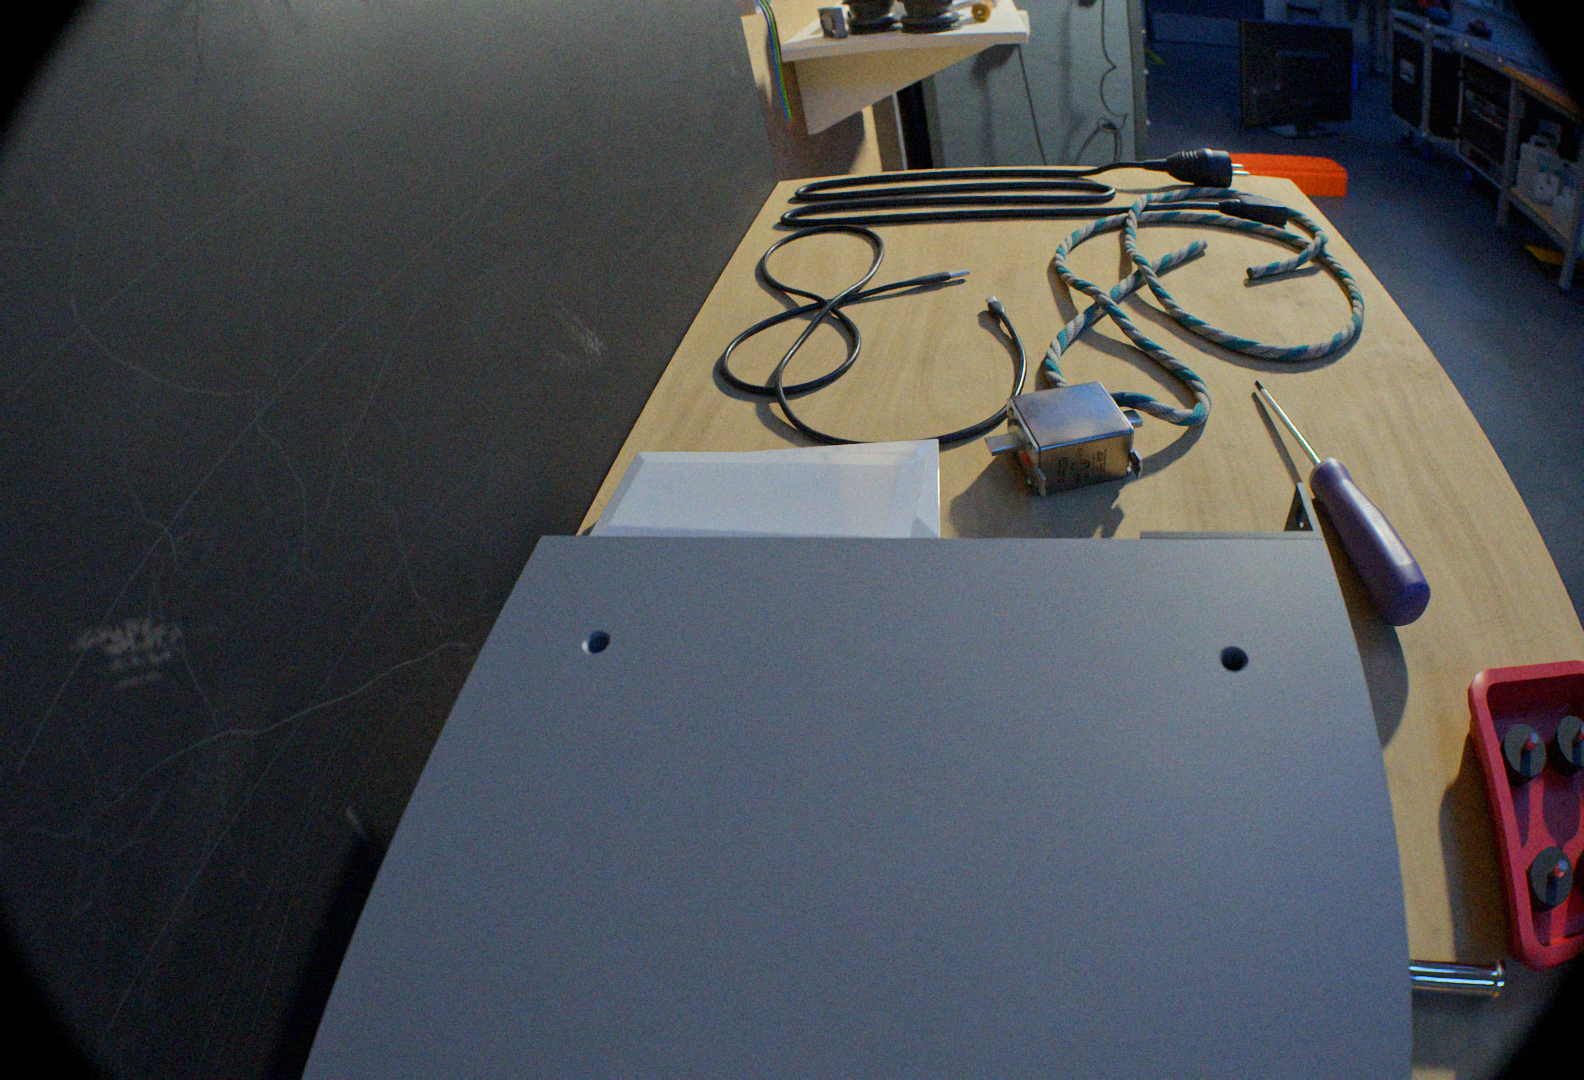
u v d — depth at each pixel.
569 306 0.405
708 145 0.585
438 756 0.213
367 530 0.267
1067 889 0.157
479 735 0.217
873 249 0.604
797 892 0.169
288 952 0.205
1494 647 0.249
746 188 0.676
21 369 0.123
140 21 0.131
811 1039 0.143
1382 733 0.242
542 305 0.379
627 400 0.474
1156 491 0.361
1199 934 0.141
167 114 0.154
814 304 0.541
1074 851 0.163
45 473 0.134
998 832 0.171
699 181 0.571
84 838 0.136
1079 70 2.034
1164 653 0.196
